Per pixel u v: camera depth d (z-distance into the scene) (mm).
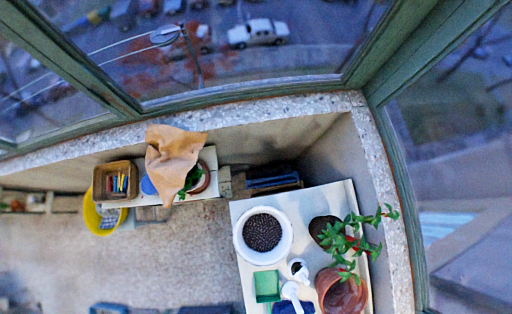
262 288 532
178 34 448
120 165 634
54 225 1300
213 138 656
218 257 1265
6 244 1183
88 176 869
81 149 483
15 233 1238
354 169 588
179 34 451
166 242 1296
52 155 479
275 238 577
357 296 422
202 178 580
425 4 209
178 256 1264
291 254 568
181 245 1291
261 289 531
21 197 1035
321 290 422
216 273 1227
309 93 523
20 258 1153
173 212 1369
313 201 621
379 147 469
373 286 478
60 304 1051
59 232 1281
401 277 356
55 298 1064
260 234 574
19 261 1140
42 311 995
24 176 628
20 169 464
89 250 1247
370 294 467
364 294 404
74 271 1174
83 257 1223
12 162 474
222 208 1379
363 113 502
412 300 332
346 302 438
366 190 525
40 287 1080
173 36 429
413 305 326
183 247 1287
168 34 433
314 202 619
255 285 535
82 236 1283
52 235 1267
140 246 1280
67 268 1177
